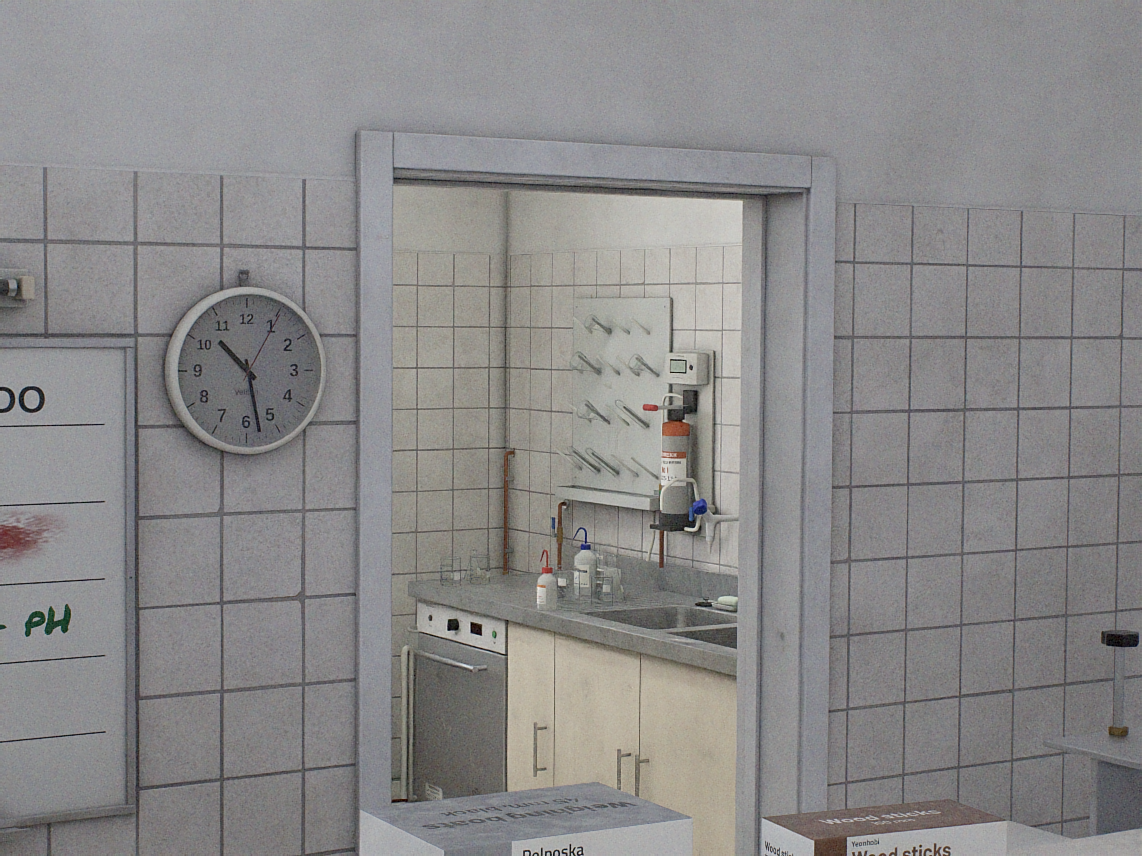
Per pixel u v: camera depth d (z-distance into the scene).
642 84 4.047
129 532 3.535
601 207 7.489
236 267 3.630
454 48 3.835
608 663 6.343
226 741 3.662
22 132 3.436
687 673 5.997
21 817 3.465
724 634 6.321
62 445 3.475
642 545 7.301
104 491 3.515
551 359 7.783
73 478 3.487
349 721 3.782
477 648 7.014
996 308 4.528
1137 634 2.324
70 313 3.484
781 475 4.327
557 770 6.603
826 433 4.286
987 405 4.528
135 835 3.585
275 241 3.665
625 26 4.021
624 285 7.364
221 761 3.661
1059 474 4.645
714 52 4.129
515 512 8.023
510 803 1.510
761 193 4.302
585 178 3.980
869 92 4.332
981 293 4.504
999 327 4.534
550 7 3.934
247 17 3.627
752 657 4.403
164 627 3.594
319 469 3.728
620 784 6.235
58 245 3.468
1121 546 4.755
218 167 3.613
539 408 7.859
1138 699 4.805
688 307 7.040
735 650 5.889
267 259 3.658
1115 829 2.255
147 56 3.538
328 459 3.736
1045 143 4.588
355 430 3.760
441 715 7.227
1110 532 4.734
